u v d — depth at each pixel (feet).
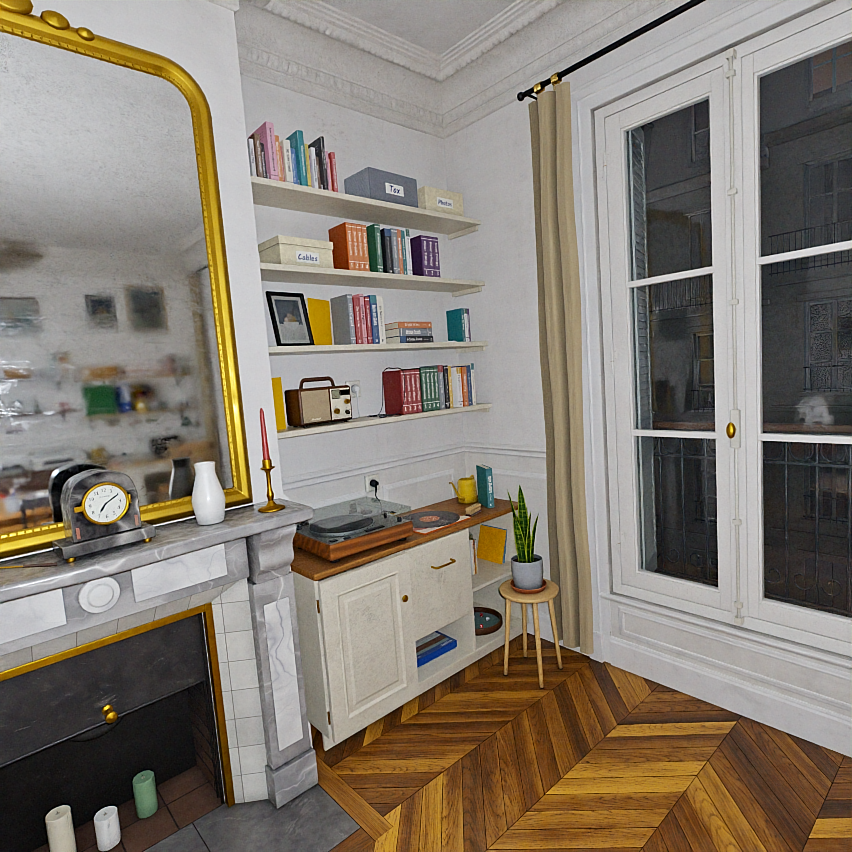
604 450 8.221
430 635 9.004
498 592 10.014
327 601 6.668
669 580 7.821
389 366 9.160
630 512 8.120
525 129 8.546
